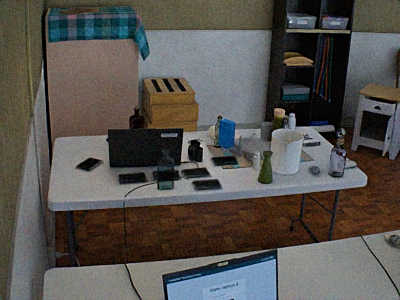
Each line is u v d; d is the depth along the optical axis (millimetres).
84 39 3204
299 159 2497
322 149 2814
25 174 1733
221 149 2721
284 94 4649
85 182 2266
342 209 3635
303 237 3256
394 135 4491
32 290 1549
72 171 2362
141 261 2898
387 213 3594
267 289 1427
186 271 1310
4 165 1281
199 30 4503
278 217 3491
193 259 1767
